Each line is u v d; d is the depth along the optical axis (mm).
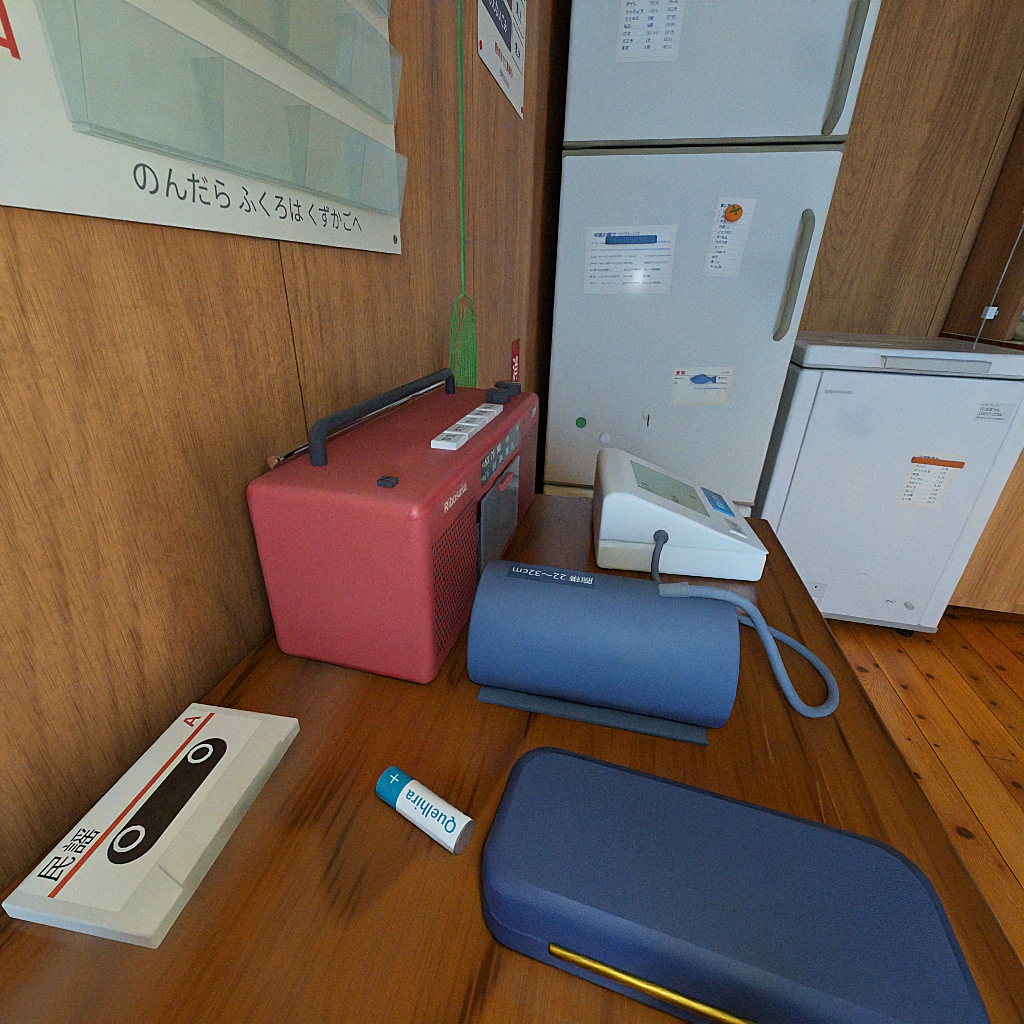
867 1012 144
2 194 180
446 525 283
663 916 164
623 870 176
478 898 201
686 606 262
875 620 1504
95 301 220
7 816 210
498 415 417
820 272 1684
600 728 279
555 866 177
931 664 1423
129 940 182
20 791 214
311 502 263
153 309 248
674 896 169
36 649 213
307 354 373
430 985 176
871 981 150
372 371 473
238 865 209
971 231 1556
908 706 1277
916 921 164
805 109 1020
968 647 1496
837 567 1464
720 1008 157
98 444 229
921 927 163
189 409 276
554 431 1414
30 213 193
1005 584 1522
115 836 210
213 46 258
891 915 166
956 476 1297
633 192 1141
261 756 243
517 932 176
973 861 933
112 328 229
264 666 315
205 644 307
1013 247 1376
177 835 211
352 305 426
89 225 214
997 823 1001
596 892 170
